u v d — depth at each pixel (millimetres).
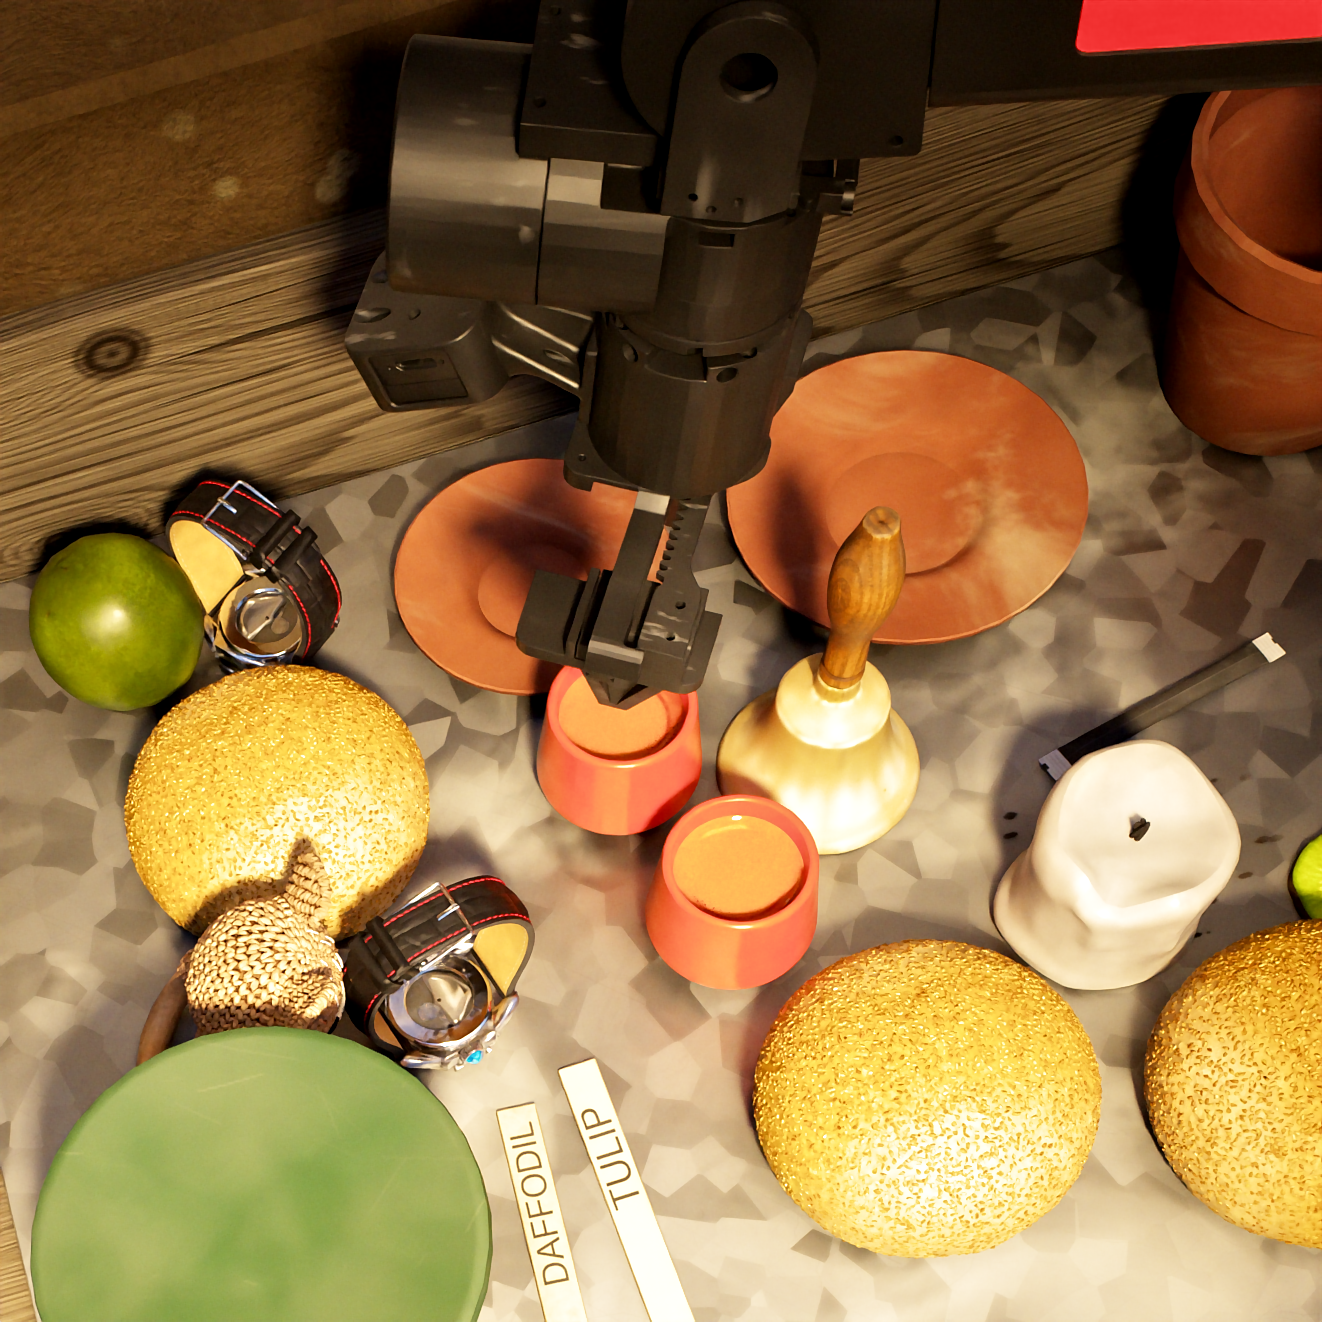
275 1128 650
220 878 757
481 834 814
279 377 811
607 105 489
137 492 850
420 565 841
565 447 873
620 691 678
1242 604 817
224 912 764
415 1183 640
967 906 784
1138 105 808
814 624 814
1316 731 795
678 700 769
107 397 795
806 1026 715
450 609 834
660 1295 740
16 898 824
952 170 811
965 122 789
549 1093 774
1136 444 846
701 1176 757
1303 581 817
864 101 458
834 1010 711
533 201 506
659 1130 765
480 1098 776
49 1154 785
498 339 583
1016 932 761
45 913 821
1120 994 766
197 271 759
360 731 764
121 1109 658
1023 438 834
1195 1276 727
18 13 699
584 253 514
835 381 851
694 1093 768
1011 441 835
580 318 580
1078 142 817
